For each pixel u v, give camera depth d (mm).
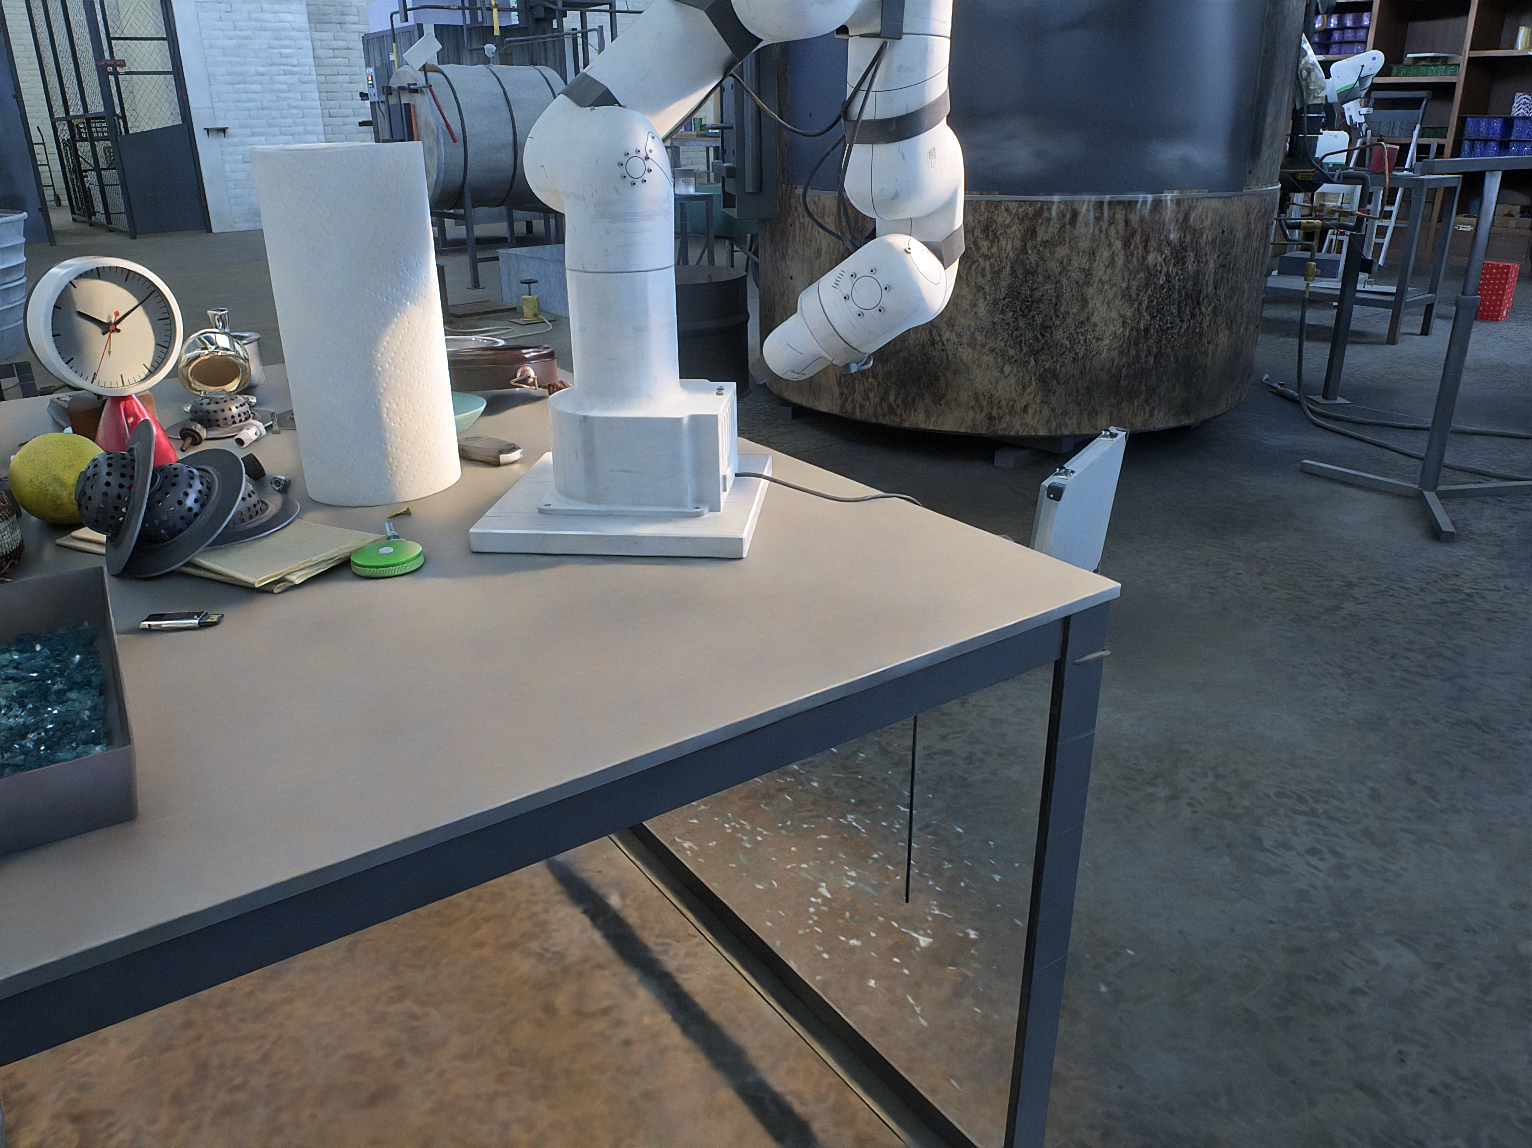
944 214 936
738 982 1377
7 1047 425
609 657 652
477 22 8364
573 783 534
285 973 1396
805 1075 1240
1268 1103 1189
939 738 1911
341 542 786
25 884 460
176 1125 1179
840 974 1387
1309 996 1335
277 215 831
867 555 797
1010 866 1582
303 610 720
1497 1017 1293
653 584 752
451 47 8514
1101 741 1894
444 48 8484
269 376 1397
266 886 459
